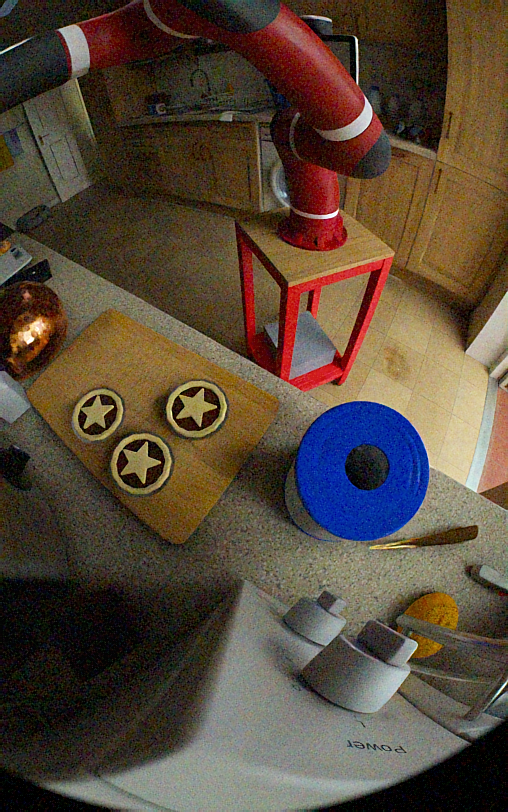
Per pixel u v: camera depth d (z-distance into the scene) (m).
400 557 0.203
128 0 1.090
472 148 0.757
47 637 0.177
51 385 0.365
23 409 0.359
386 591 0.185
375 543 0.219
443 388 1.190
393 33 0.656
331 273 0.694
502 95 0.434
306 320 1.242
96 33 0.189
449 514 0.213
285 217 0.838
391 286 1.642
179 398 0.309
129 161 2.427
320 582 0.207
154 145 2.088
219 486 0.266
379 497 0.165
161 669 0.093
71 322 0.460
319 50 0.203
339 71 0.231
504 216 0.843
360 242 0.743
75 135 2.918
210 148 1.817
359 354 1.389
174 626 0.195
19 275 0.560
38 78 0.199
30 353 0.372
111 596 0.206
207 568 0.232
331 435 0.199
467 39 0.337
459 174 0.903
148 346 0.382
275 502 0.264
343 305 1.595
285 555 0.230
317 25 0.307
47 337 0.389
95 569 0.235
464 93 0.583
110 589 0.216
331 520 0.163
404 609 0.166
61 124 2.667
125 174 2.620
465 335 1.343
